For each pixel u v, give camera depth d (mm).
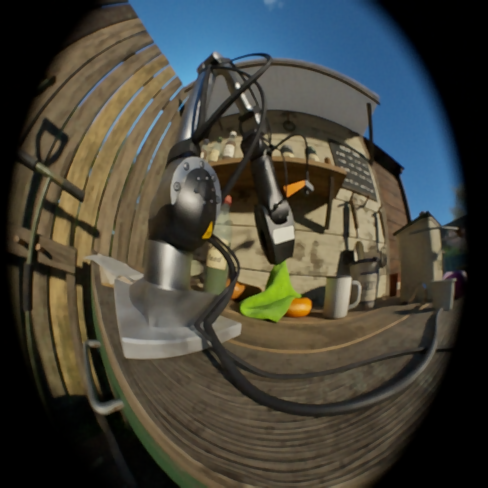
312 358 86
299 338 144
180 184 109
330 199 387
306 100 519
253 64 367
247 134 306
